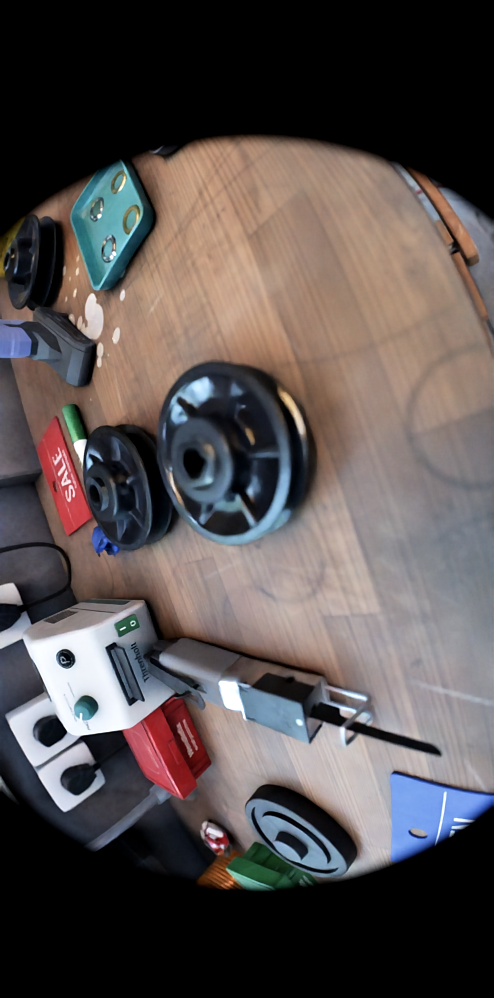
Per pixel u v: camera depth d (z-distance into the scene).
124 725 0.332
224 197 0.198
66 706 0.334
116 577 0.426
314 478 0.213
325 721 0.220
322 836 0.271
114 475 0.281
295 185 0.169
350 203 0.155
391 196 0.142
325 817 0.286
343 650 0.232
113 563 0.421
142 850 0.423
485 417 0.148
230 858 0.446
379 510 0.192
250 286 0.205
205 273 0.224
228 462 0.190
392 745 0.225
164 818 0.550
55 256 0.321
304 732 0.224
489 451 0.150
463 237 0.191
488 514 0.157
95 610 0.391
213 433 0.191
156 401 0.290
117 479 0.282
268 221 0.185
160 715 0.368
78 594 0.535
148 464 0.287
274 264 0.191
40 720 0.428
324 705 0.236
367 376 0.177
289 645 0.264
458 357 0.148
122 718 0.332
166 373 0.273
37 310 0.316
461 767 0.194
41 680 0.360
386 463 0.183
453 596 0.177
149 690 0.358
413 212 0.139
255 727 0.322
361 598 0.213
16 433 0.489
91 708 0.320
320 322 0.185
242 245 0.201
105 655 0.330
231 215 0.199
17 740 0.428
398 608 0.199
